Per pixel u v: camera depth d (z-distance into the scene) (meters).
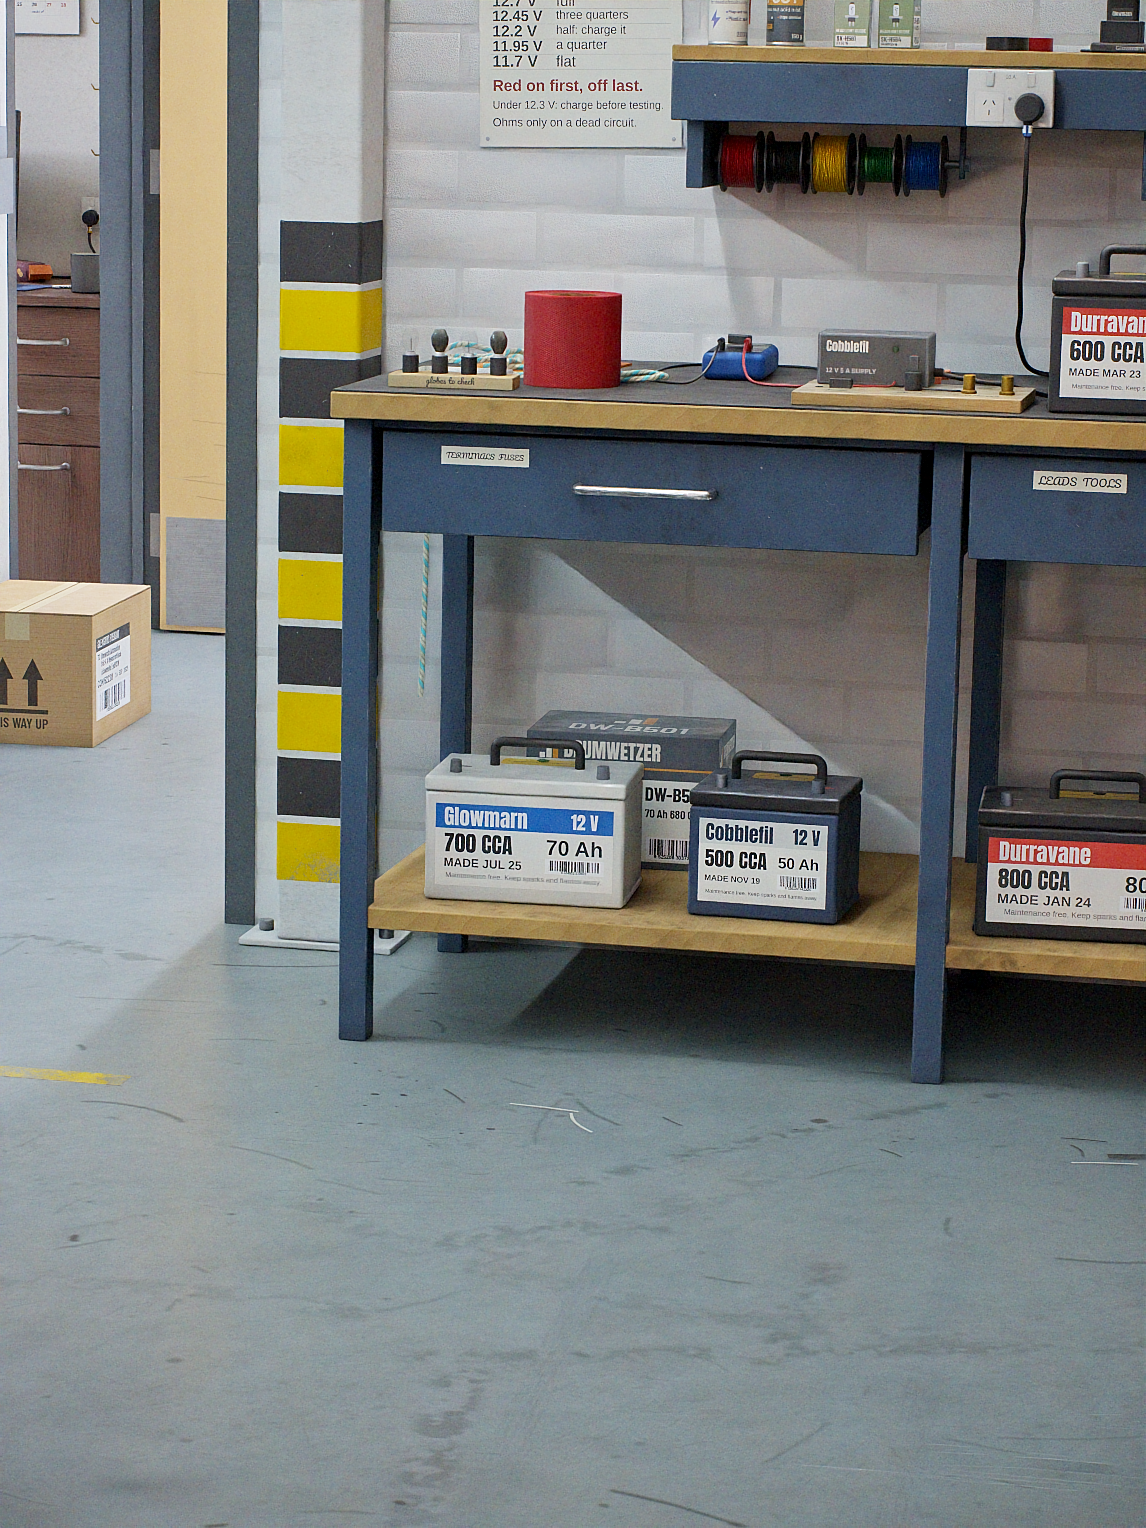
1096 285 5.000
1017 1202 4.681
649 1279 4.363
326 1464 3.779
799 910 5.284
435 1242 4.482
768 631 5.800
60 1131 4.903
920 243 5.649
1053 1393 4.018
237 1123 4.954
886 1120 5.026
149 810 6.932
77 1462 3.771
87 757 7.425
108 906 6.166
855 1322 4.230
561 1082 5.179
